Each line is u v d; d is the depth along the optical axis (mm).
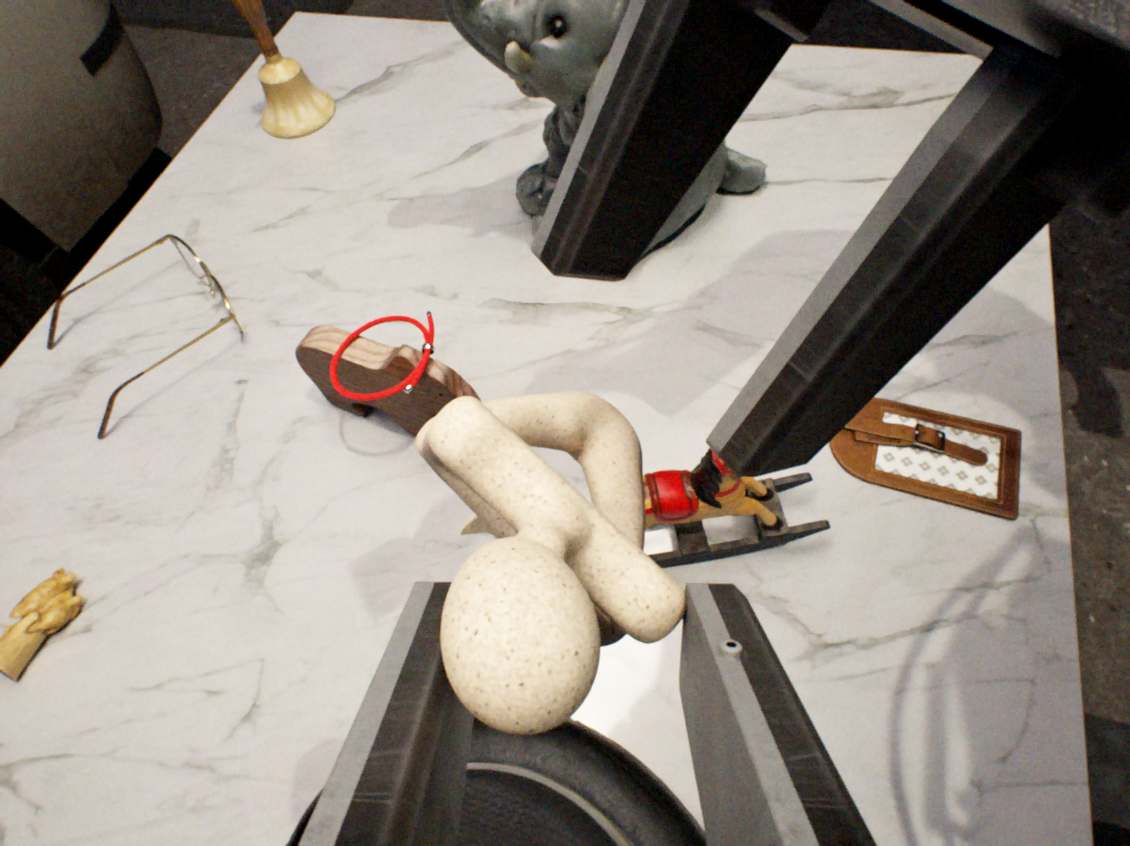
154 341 619
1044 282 550
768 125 682
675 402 529
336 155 729
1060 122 72
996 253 92
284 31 869
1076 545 1172
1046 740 389
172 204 716
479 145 713
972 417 496
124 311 642
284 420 559
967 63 698
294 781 419
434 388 448
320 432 549
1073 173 75
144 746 439
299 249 661
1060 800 374
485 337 581
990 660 413
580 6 456
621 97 109
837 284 88
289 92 729
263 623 472
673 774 400
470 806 327
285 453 542
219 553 503
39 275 1401
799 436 101
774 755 71
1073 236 1512
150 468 548
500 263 624
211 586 491
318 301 623
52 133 1355
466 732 99
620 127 112
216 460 546
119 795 425
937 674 412
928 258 81
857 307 86
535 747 413
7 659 456
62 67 1343
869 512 468
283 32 868
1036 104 70
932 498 466
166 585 495
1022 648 415
